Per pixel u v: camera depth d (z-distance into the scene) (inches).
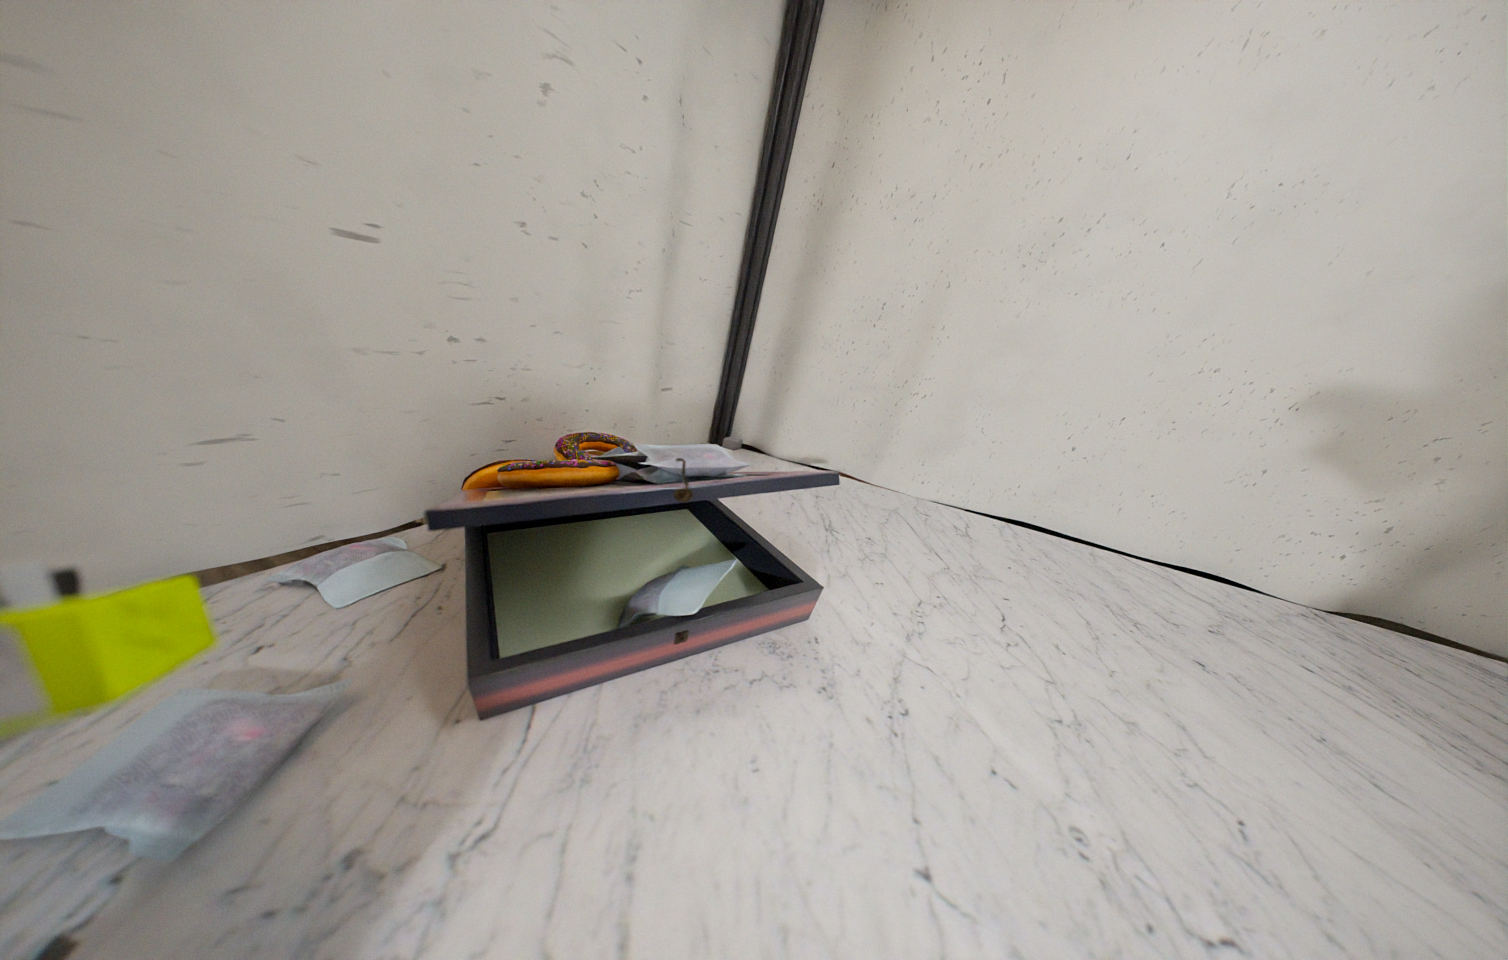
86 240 9.11
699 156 20.97
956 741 10.86
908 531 22.50
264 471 13.29
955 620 15.66
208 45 8.99
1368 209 15.08
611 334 21.65
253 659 10.71
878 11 19.59
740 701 11.24
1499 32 12.68
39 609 2.52
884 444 27.55
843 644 13.76
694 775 9.29
